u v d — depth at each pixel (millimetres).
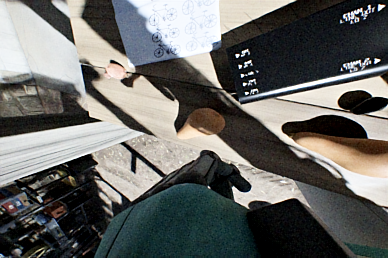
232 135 247
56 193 2621
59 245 2658
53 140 370
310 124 195
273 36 131
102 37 250
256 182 1193
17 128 327
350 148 154
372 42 112
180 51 197
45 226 2261
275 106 201
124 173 1934
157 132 309
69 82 1470
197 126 190
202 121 185
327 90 172
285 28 126
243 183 98
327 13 113
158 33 200
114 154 1800
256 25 168
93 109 353
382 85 153
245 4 163
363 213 314
